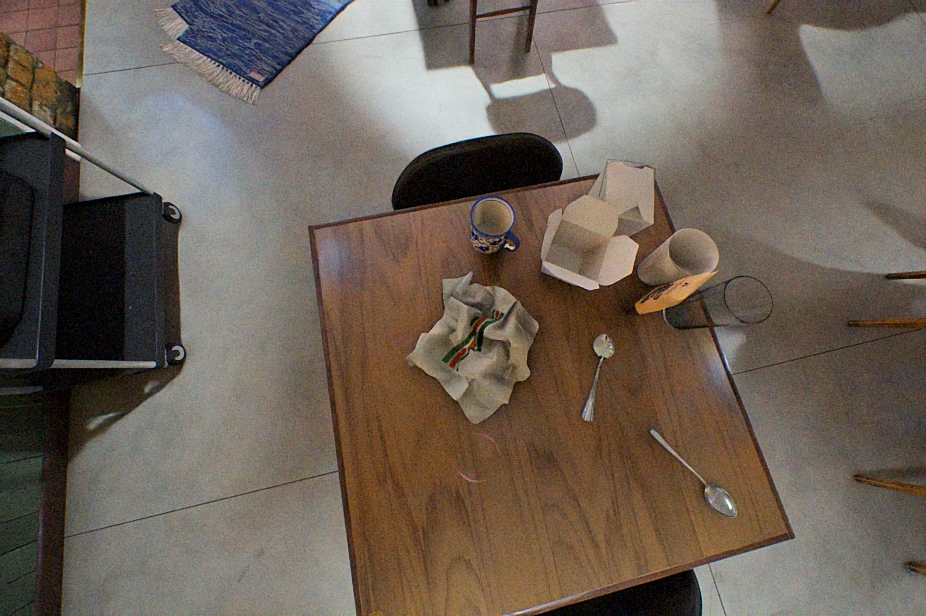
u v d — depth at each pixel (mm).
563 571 531
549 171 749
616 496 559
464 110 1687
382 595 515
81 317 1236
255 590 1185
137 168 1548
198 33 1727
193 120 1618
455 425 576
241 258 1466
